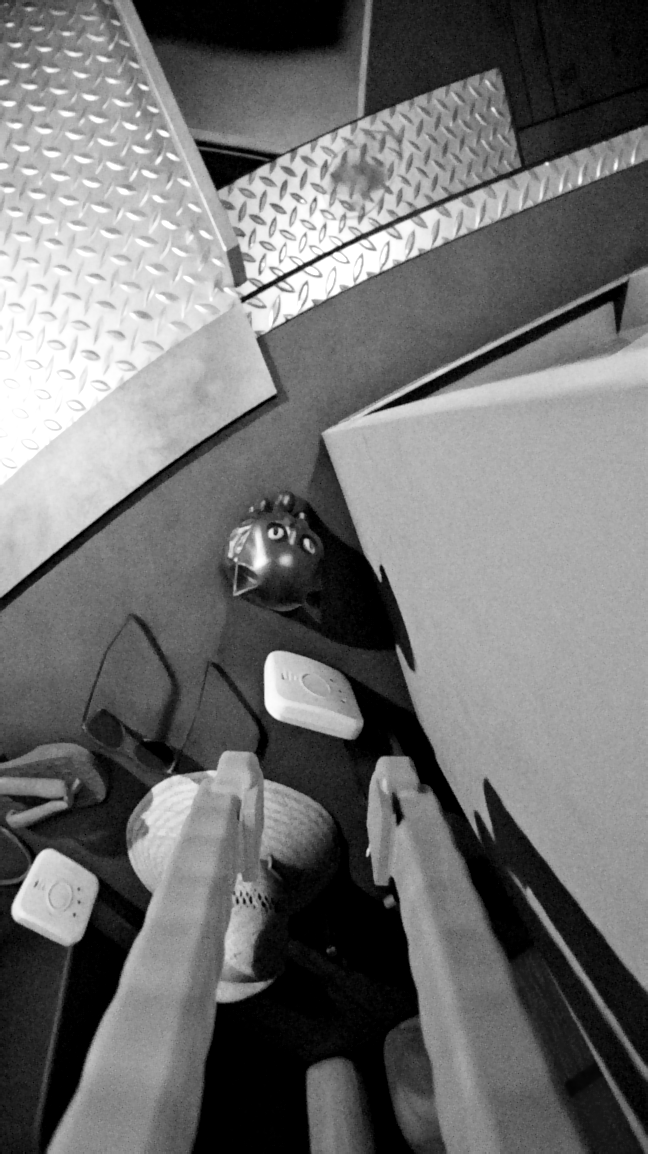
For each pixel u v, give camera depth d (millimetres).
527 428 74
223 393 322
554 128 725
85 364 300
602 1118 577
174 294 298
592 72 688
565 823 124
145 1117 52
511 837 213
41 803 401
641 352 52
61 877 447
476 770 249
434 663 264
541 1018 761
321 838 517
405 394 318
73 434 306
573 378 60
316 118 466
